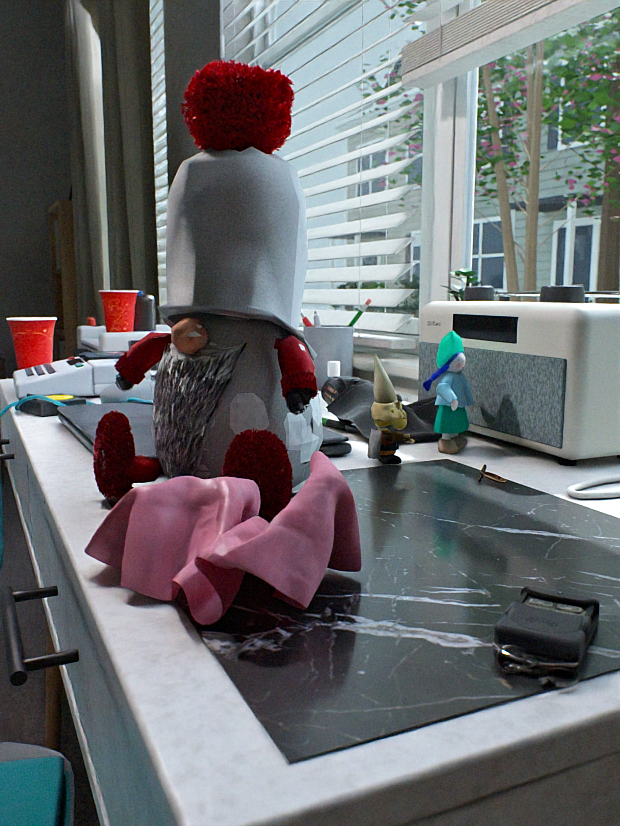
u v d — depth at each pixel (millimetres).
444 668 311
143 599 383
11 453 1007
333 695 290
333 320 1499
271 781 241
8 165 3670
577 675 300
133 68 2314
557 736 270
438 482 614
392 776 244
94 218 3076
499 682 300
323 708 281
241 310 512
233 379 518
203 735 266
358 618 359
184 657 323
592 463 689
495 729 270
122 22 2302
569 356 650
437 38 1094
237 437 484
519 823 268
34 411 945
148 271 2464
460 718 277
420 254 1328
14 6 3584
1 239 3704
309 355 525
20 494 930
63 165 3775
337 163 1419
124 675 308
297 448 537
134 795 304
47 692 1373
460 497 570
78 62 3011
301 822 228
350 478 627
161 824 257
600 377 654
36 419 918
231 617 359
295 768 248
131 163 2349
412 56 1158
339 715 277
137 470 558
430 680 302
